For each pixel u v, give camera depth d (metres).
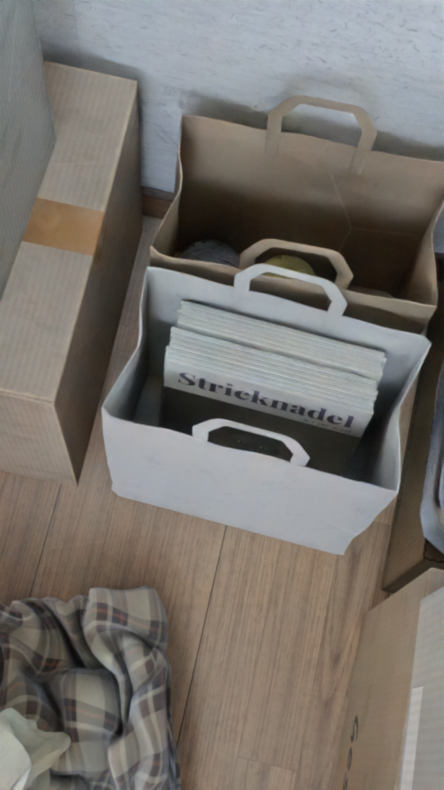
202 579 1.332
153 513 1.353
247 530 1.353
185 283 1.112
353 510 1.134
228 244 1.412
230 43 1.111
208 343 1.124
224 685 1.296
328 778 1.272
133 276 1.447
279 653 1.310
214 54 1.133
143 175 1.398
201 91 1.199
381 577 1.344
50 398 1.039
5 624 1.216
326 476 1.048
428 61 1.071
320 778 1.271
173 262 1.109
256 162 1.212
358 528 1.205
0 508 1.346
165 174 1.383
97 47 1.168
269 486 1.138
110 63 1.189
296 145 1.166
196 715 1.285
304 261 1.305
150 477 1.236
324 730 1.287
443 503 1.036
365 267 1.401
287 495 1.153
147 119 1.275
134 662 1.206
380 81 1.115
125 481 1.285
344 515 1.162
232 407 1.171
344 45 1.075
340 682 1.304
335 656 1.313
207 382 1.137
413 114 1.154
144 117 1.272
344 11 1.031
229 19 1.077
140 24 1.115
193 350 1.121
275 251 1.402
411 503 1.261
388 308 1.121
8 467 1.334
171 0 1.070
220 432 1.230
